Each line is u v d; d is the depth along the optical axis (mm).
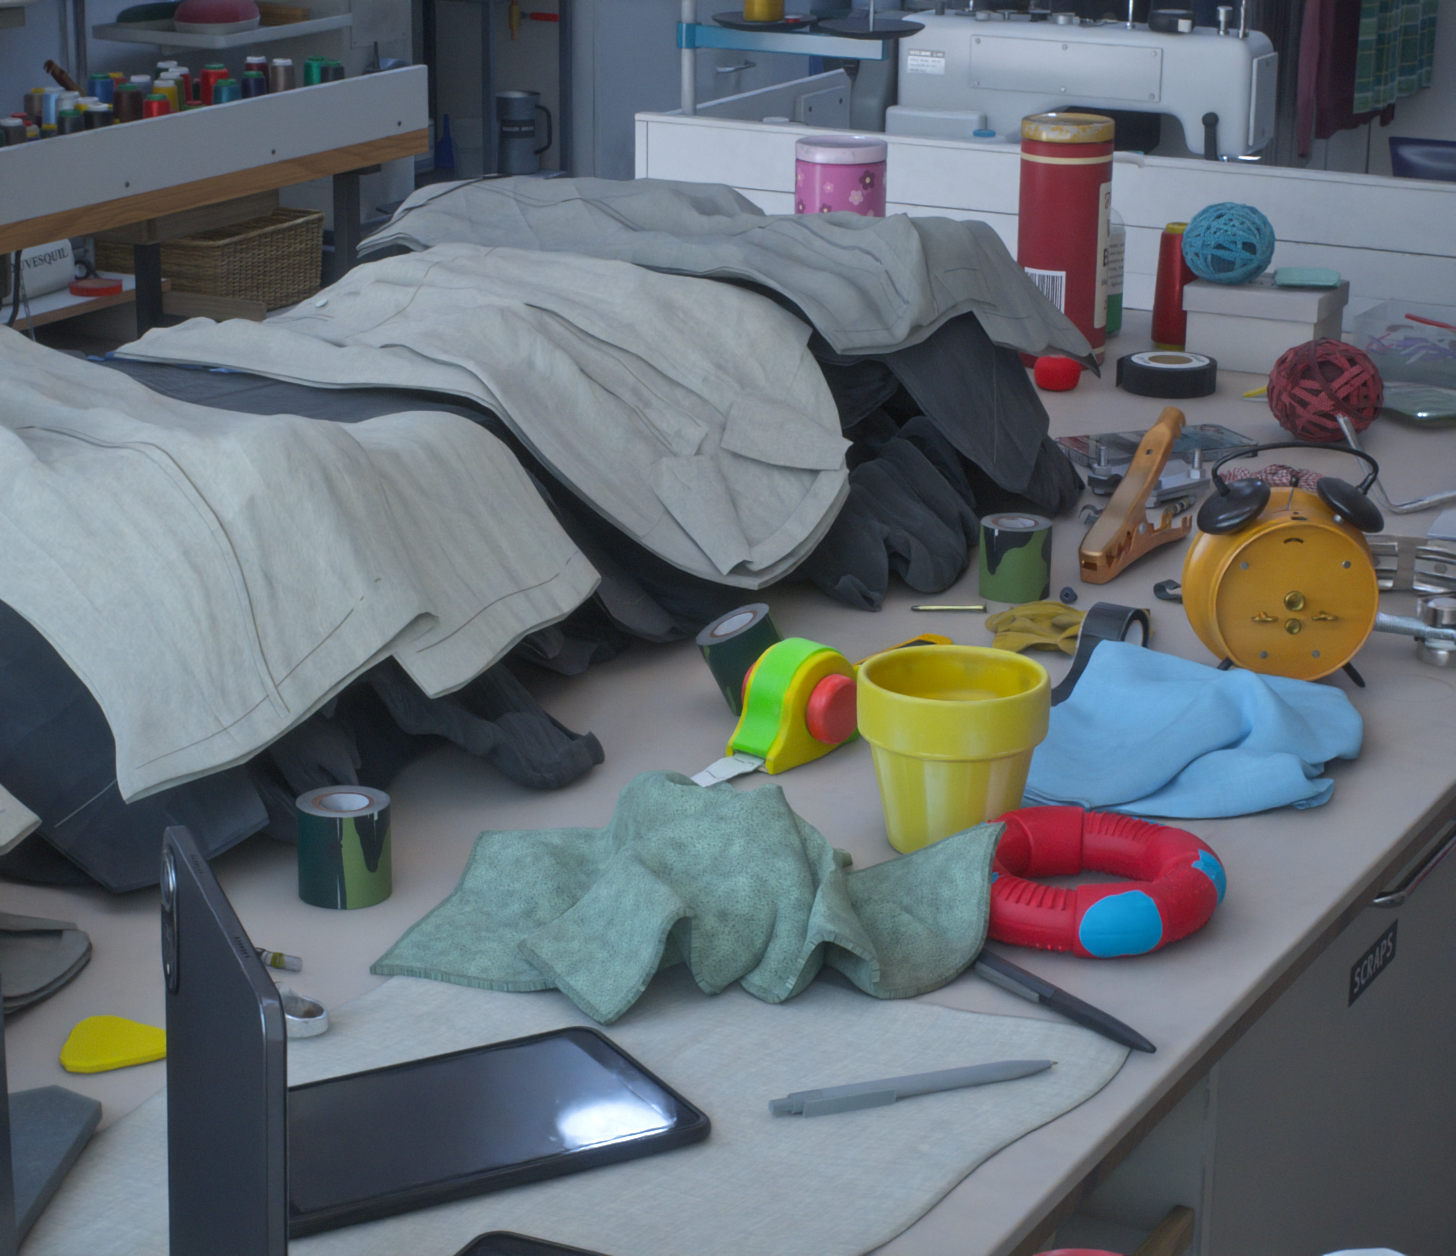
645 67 8369
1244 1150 1996
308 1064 1514
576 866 1709
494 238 2479
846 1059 1526
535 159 8154
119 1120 1455
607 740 1957
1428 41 6215
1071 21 4066
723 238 2328
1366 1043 2207
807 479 2194
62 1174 1391
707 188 2545
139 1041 1524
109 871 1685
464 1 7806
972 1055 1531
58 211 4300
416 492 1862
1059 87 4060
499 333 2171
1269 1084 2022
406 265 2281
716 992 1585
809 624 2185
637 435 2148
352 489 1794
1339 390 2636
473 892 1702
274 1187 964
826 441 2210
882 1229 1364
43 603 1717
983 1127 1457
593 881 1699
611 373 2177
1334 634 2046
